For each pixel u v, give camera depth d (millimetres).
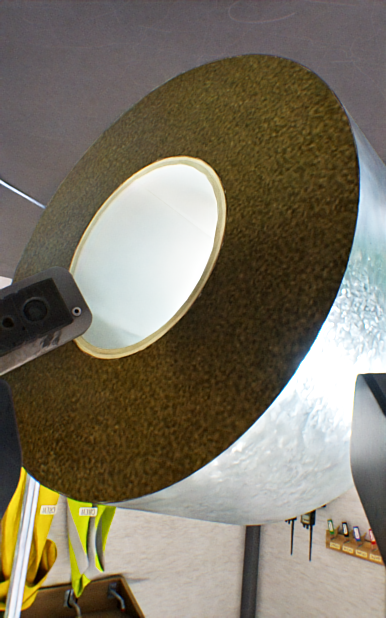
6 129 461
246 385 114
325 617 2074
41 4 310
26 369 173
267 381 111
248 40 324
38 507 1654
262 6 296
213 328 127
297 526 2262
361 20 299
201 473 115
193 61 348
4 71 378
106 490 128
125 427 132
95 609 1868
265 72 154
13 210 663
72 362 158
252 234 131
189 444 117
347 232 113
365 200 117
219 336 124
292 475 131
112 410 138
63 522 1850
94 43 340
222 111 160
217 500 131
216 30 318
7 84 394
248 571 2346
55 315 148
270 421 111
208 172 153
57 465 143
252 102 152
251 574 2337
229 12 302
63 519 1851
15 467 95
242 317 122
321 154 127
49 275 157
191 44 332
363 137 134
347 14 296
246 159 144
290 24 307
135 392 135
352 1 286
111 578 1930
